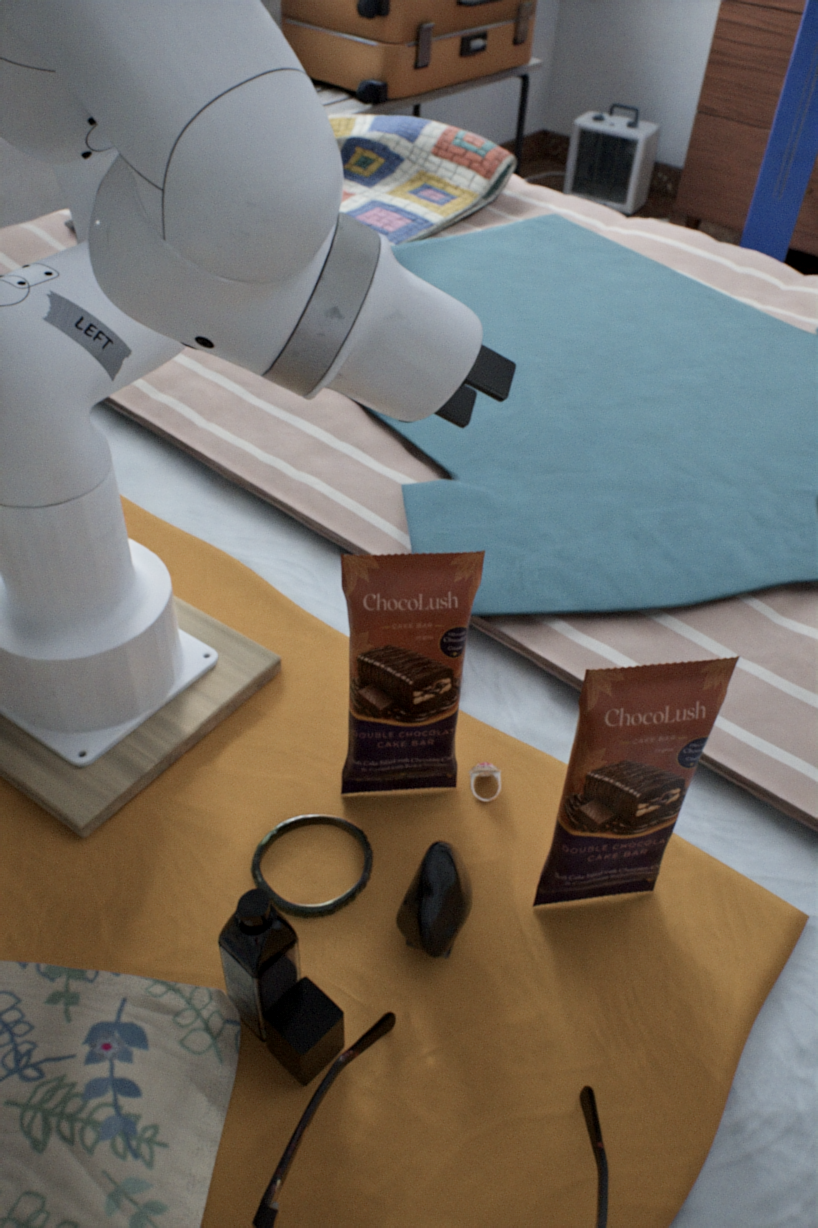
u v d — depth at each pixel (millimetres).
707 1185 477
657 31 2804
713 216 2482
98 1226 429
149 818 615
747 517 833
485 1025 525
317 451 907
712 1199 473
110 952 547
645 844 538
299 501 844
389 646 537
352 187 1349
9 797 622
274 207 329
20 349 486
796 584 792
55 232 1222
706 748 658
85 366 513
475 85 2215
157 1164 459
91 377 520
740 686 702
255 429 929
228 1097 491
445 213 1305
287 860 596
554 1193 465
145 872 586
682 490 859
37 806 618
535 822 624
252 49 326
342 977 542
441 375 412
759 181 2035
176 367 1009
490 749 667
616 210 2864
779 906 586
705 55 2750
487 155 1363
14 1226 429
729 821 637
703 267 1247
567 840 526
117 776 619
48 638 601
